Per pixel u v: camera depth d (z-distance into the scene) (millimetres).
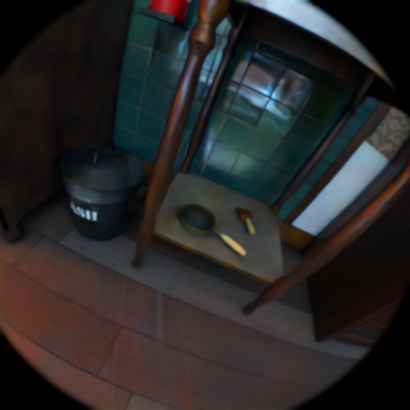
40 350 372
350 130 595
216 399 414
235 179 808
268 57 546
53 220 622
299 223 860
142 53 621
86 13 394
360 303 510
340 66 450
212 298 613
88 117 617
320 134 632
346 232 345
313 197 760
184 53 595
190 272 655
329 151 652
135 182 524
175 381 422
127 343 452
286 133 659
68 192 504
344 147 630
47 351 377
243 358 505
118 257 611
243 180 804
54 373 349
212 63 594
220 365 477
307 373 512
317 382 493
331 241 369
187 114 306
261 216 700
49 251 547
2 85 303
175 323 524
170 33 569
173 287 599
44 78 396
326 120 601
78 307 472
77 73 483
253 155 733
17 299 427
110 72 611
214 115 686
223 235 531
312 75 541
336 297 607
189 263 678
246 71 585
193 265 679
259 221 674
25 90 364
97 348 422
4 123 352
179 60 611
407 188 497
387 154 599
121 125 796
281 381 480
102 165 495
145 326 495
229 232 587
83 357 398
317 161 595
